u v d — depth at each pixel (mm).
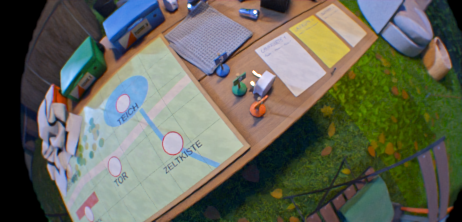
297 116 391
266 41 445
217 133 367
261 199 1031
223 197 1020
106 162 346
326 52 436
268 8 474
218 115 378
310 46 441
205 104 384
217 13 461
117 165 346
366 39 455
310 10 481
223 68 409
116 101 390
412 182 984
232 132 368
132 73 410
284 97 403
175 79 402
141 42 456
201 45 433
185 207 339
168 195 331
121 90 398
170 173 344
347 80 1222
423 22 935
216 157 354
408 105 1159
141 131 369
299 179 1061
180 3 496
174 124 373
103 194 322
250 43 444
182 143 362
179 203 341
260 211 990
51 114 309
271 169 1083
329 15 476
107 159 349
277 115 392
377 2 1130
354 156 1089
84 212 299
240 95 400
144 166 347
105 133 367
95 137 363
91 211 304
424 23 935
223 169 362
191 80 400
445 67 985
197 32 445
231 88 410
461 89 1218
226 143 362
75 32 1031
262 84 357
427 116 1128
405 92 1196
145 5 393
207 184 354
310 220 593
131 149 357
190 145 361
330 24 465
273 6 460
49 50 821
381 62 1273
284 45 441
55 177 317
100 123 374
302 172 1073
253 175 1052
